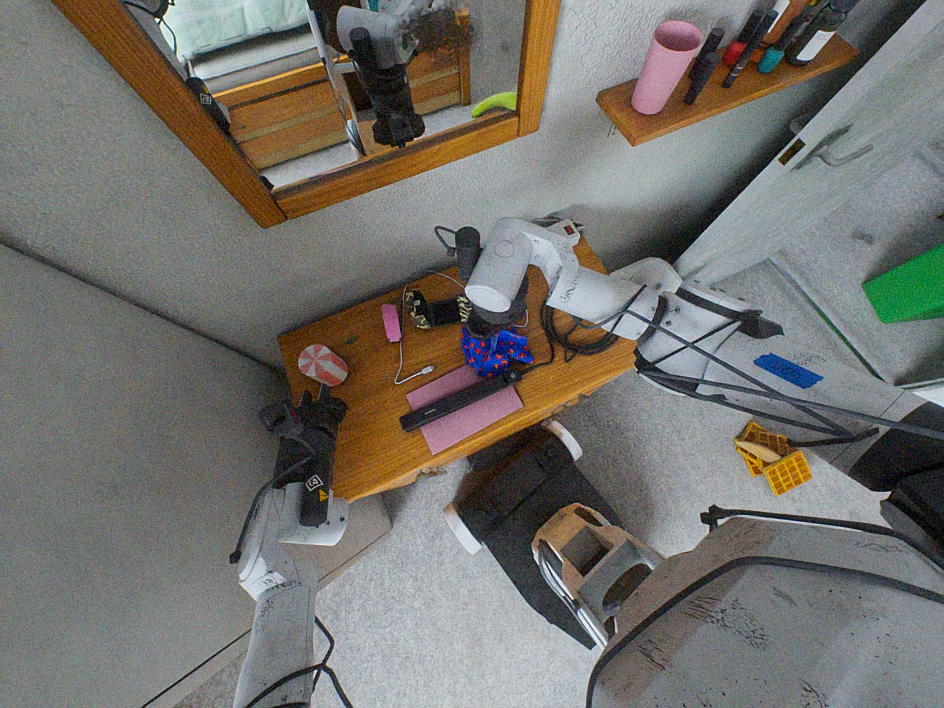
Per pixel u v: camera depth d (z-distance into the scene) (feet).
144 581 1.440
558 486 4.458
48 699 1.055
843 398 1.038
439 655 4.352
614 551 2.148
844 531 0.847
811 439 1.097
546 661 4.318
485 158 2.245
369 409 2.632
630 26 1.878
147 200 1.612
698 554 1.130
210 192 1.698
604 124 2.438
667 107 2.099
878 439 0.964
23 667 1.033
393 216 2.346
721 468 5.029
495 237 1.545
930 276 5.062
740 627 0.782
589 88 2.115
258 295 2.462
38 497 1.225
